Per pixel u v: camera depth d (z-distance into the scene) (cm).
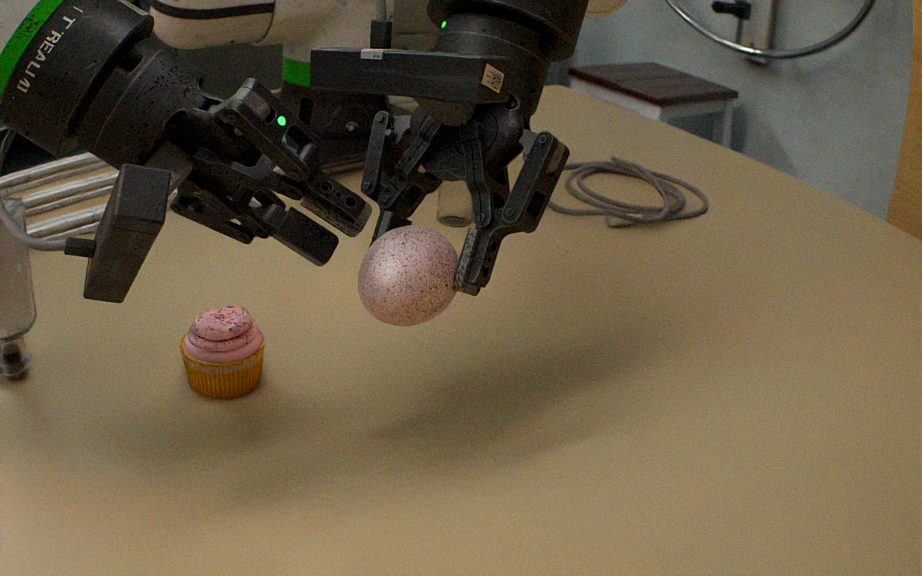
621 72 207.0
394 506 54.4
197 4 86.6
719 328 77.7
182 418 60.0
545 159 50.5
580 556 51.9
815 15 189.3
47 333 67.9
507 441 60.9
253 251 83.0
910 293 90.6
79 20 41.0
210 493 53.8
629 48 241.8
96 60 41.5
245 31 93.0
